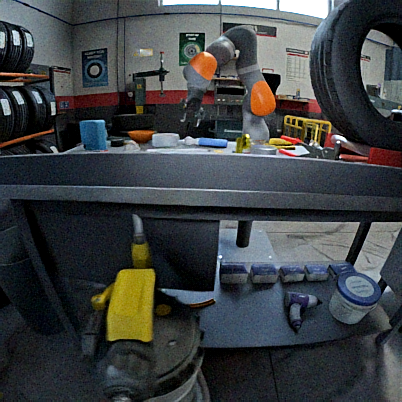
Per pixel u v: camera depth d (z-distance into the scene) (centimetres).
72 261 69.4
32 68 239.6
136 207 57.2
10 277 74.5
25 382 68.1
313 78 70.3
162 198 50.8
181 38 325.9
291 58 329.5
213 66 97.2
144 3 299.3
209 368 86.9
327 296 104.2
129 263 68.0
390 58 293.1
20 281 76.9
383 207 49.2
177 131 394.7
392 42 289.3
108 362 28.6
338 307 88.8
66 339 94.4
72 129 332.4
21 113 180.1
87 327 38.3
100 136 82.9
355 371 76.2
